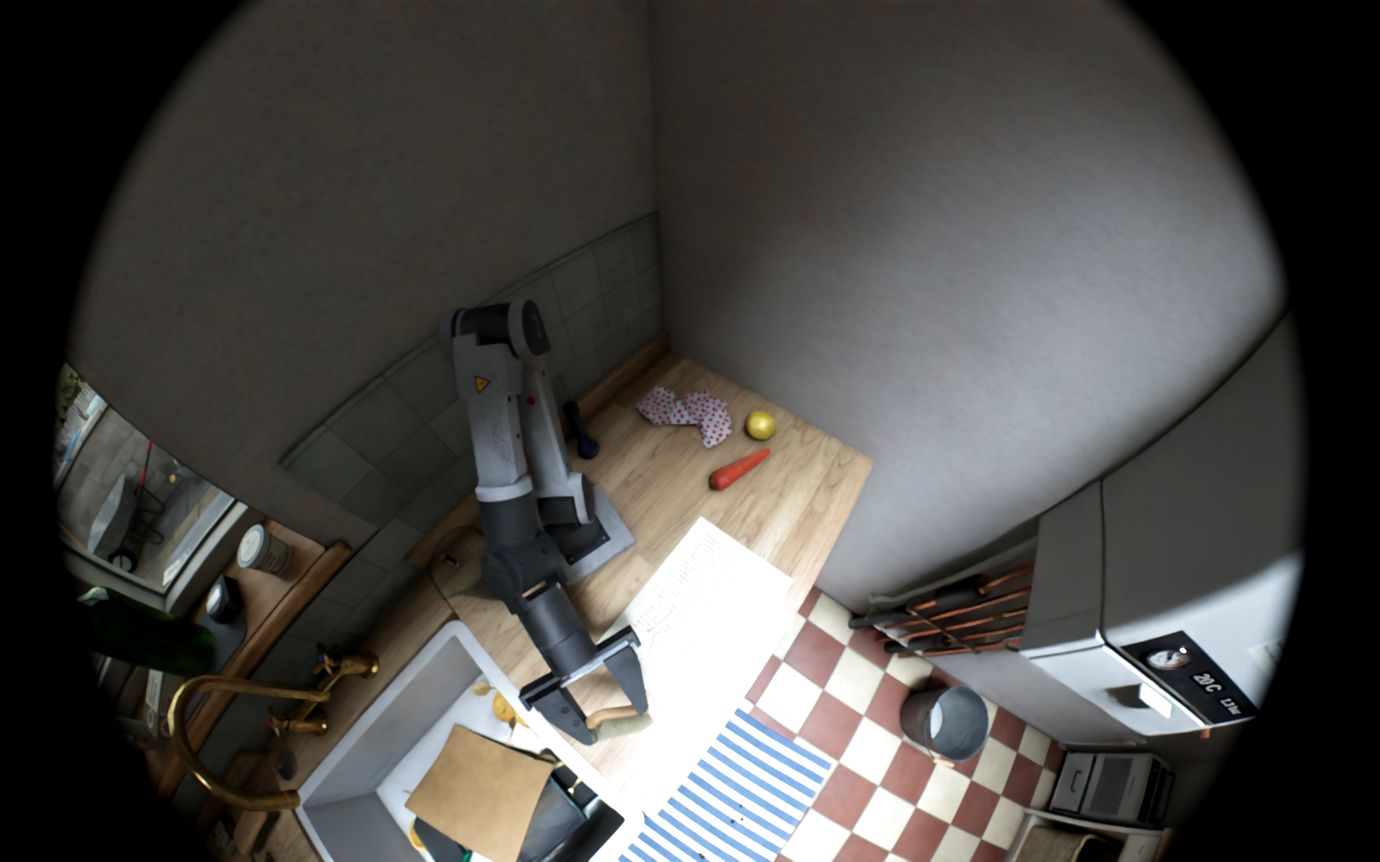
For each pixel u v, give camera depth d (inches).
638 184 21.80
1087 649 10.67
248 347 8.79
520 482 12.69
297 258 9.06
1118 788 18.91
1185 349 7.81
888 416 24.53
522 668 19.49
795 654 49.42
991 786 33.65
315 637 16.21
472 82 10.34
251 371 9.26
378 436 15.94
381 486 17.35
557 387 26.33
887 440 26.09
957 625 31.98
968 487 23.23
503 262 17.53
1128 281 8.82
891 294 18.39
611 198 20.81
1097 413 13.27
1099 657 10.17
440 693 22.32
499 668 19.71
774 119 15.16
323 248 9.78
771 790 38.22
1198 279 5.91
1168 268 6.94
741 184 19.33
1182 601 6.16
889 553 35.81
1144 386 10.43
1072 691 26.59
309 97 5.93
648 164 21.33
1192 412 8.37
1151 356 9.49
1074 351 12.71
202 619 11.55
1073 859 15.58
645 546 24.29
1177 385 8.85
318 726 14.79
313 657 16.37
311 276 9.92
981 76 8.07
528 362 14.24
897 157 13.04
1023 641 14.83
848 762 39.73
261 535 13.25
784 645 50.29
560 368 25.52
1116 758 22.73
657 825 35.75
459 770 20.34
